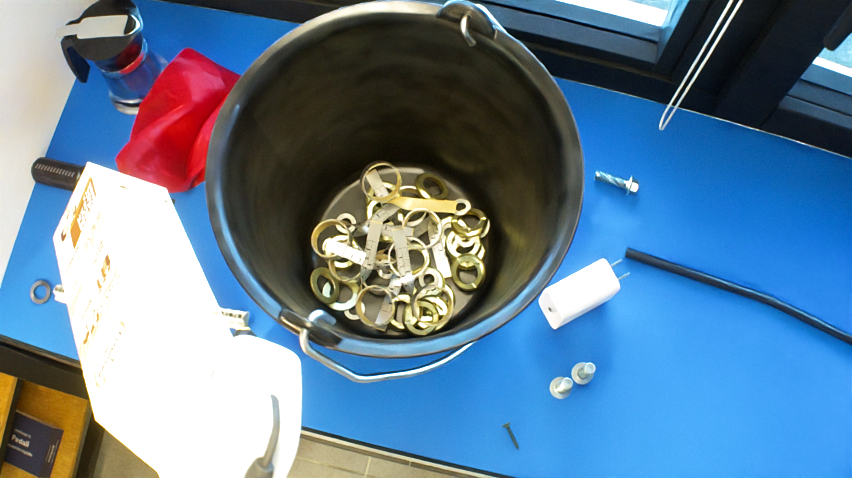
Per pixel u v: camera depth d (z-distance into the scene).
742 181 0.950
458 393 0.885
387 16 0.719
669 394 0.882
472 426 0.875
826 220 0.936
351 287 0.900
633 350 0.896
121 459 1.774
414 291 0.891
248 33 1.008
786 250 0.926
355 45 0.745
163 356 0.464
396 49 0.759
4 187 0.886
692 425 0.872
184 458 0.408
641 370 0.890
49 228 0.939
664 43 0.877
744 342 0.896
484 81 0.758
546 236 0.694
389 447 0.870
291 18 1.002
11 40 0.821
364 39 0.741
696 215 0.938
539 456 0.865
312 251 0.920
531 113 0.727
